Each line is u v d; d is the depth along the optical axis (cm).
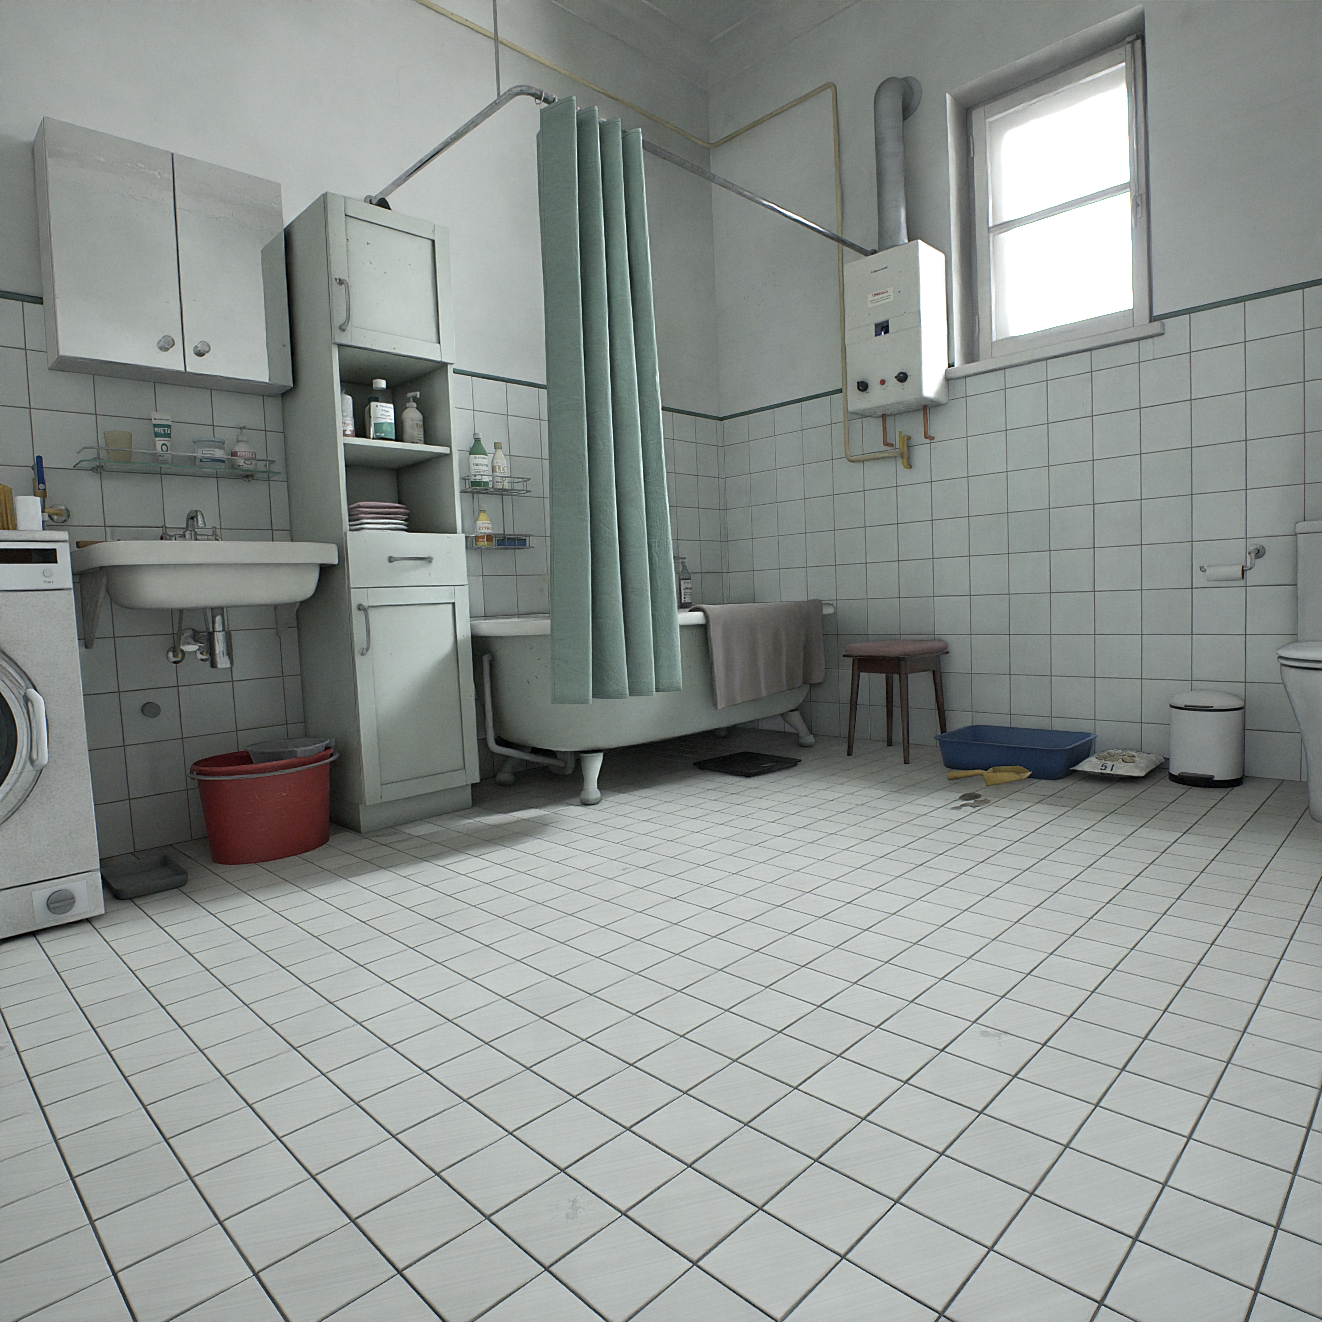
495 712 282.6
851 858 203.8
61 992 145.5
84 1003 141.0
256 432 255.4
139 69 229.6
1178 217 265.6
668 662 250.8
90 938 170.6
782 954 151.0
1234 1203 83.8
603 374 229.7
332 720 252.2
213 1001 140.6
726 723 314.5
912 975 140.1
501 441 318.7
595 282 227.7
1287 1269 74.9
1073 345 288.2
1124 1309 72.1
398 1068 118.0
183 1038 128.2
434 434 267.2
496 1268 80.8
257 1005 138.8
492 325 315.4
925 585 339.5
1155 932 151.8
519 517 325.5
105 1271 81.2
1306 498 248.2
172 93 235.9
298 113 261.6
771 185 375.8
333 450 236.8
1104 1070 109.3
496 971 148.9
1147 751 286.0
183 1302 77.2
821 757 330.8
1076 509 295.9
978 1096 105.3
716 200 398.7
